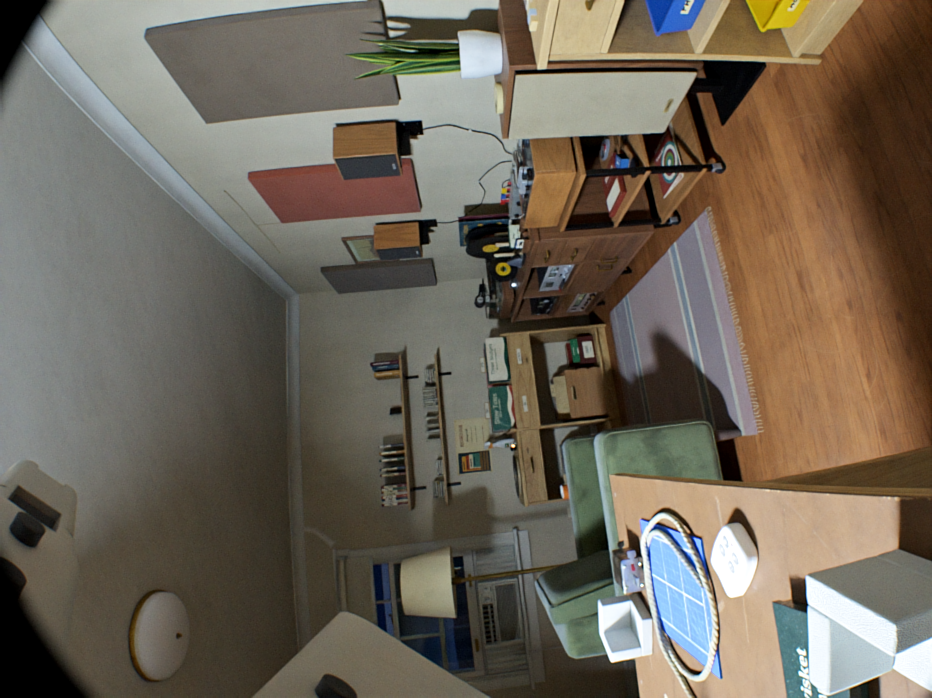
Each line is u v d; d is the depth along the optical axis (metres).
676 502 0.513
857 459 1.294
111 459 1.677
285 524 3.325
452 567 2.835
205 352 2.501
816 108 1.320
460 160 2.449
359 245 3.212
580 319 4.038
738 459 1.949
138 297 1.954
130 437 1.809
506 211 3.020
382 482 3.608
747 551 0.360
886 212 1.127
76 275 1.581
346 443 3.664
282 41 1.554
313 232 2.981
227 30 1.467
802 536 0.306
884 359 1.179
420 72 1.560
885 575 0.200
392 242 2.900
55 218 1.480
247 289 3.116
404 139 2.138
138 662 1.560
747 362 1.833
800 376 1.529
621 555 0.654
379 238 2.901
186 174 2.233
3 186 1.229
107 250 1.765
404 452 3.506
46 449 1.358
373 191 2.543
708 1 1.118
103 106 1.691
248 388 2.994
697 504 0.463
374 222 2.958
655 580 0.585
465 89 1.971
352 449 3.655
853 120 1.190
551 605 1.813
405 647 0.081
